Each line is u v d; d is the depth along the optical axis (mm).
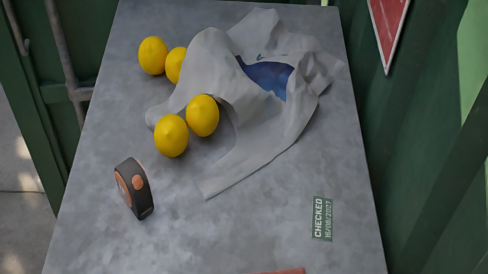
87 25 1248
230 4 1062
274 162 797
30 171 2491
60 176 1567
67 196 738
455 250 574
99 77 902
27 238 2256
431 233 625
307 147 820
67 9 1192
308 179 779
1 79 1274
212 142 817
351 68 1012
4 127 2664
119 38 974
